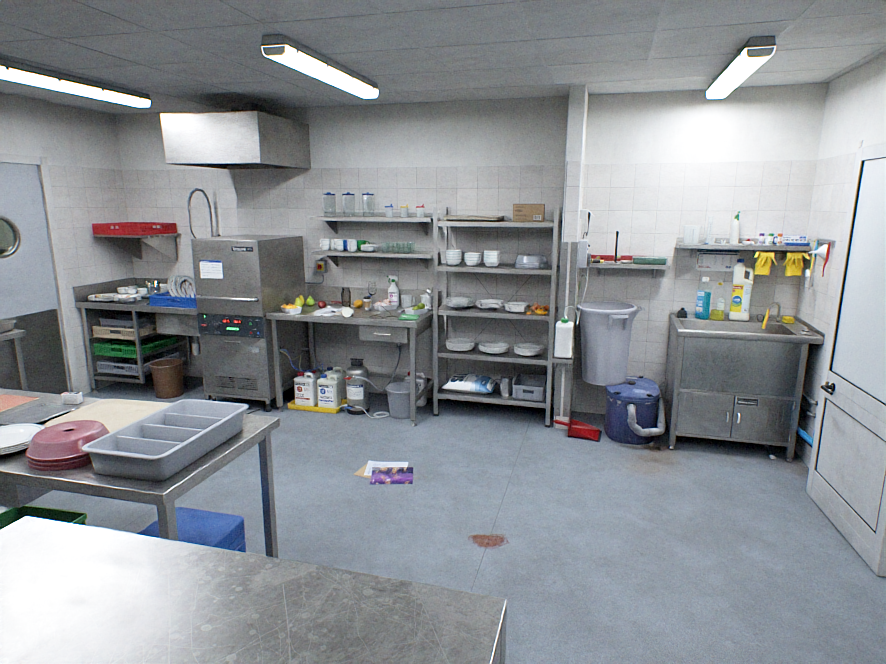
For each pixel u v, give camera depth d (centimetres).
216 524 252.6
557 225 439.0
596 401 504.0
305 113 519.4
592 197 470.5
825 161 409.0
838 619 259.5
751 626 254.4
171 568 44.1
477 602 40.3
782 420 408.2
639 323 481.1
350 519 336.9
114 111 552.7
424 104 490.3
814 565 297.2
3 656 35.8
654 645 243.0
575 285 444.9
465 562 297.2
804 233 436.9
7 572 43.8
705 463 410.5
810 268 416.5
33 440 206.1
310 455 421.3
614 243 473.3
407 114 495.8
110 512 345.4
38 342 506.7
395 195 513.3
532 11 255.9
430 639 36.9
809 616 261.0
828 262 391.5
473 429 469.6
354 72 373.5
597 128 459.0
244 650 36.1
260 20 270.3
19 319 489.3
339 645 36.4
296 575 43.2
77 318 542.4
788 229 439.0
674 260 464.2
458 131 487.5
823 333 390.8
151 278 596.4
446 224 461.8
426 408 516.9
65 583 42.5
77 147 532.7
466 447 435.2
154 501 188.3
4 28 289.2
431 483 379.7
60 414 252.1
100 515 342.2
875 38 303.2
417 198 508.6
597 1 243.5
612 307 480.5
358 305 513.0
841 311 337.1
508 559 299.8
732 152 438.1
